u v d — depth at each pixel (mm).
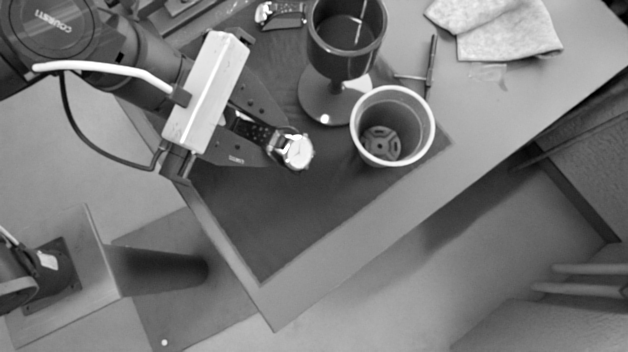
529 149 1596
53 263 607
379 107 654
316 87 715
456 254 1533
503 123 722
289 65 740
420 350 1462
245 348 1458
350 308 1489
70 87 1658
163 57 334
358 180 698
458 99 731
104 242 1531
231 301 1478
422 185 698
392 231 681
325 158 705
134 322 1473
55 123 1626
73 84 1661
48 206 1558
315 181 696
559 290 1340
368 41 577
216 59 315
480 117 724
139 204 1562
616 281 1263
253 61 741
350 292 1501
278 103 725
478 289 1507
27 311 636
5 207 1555
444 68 743
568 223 1560
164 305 1473
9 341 1457
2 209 1554
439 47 752
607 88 971
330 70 550
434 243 1540
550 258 1532
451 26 738
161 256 1050
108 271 654
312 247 674
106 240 1533
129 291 858
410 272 1518
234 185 694
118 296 646
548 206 1573
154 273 958
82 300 644
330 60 525
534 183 1591
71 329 1467
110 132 1620
